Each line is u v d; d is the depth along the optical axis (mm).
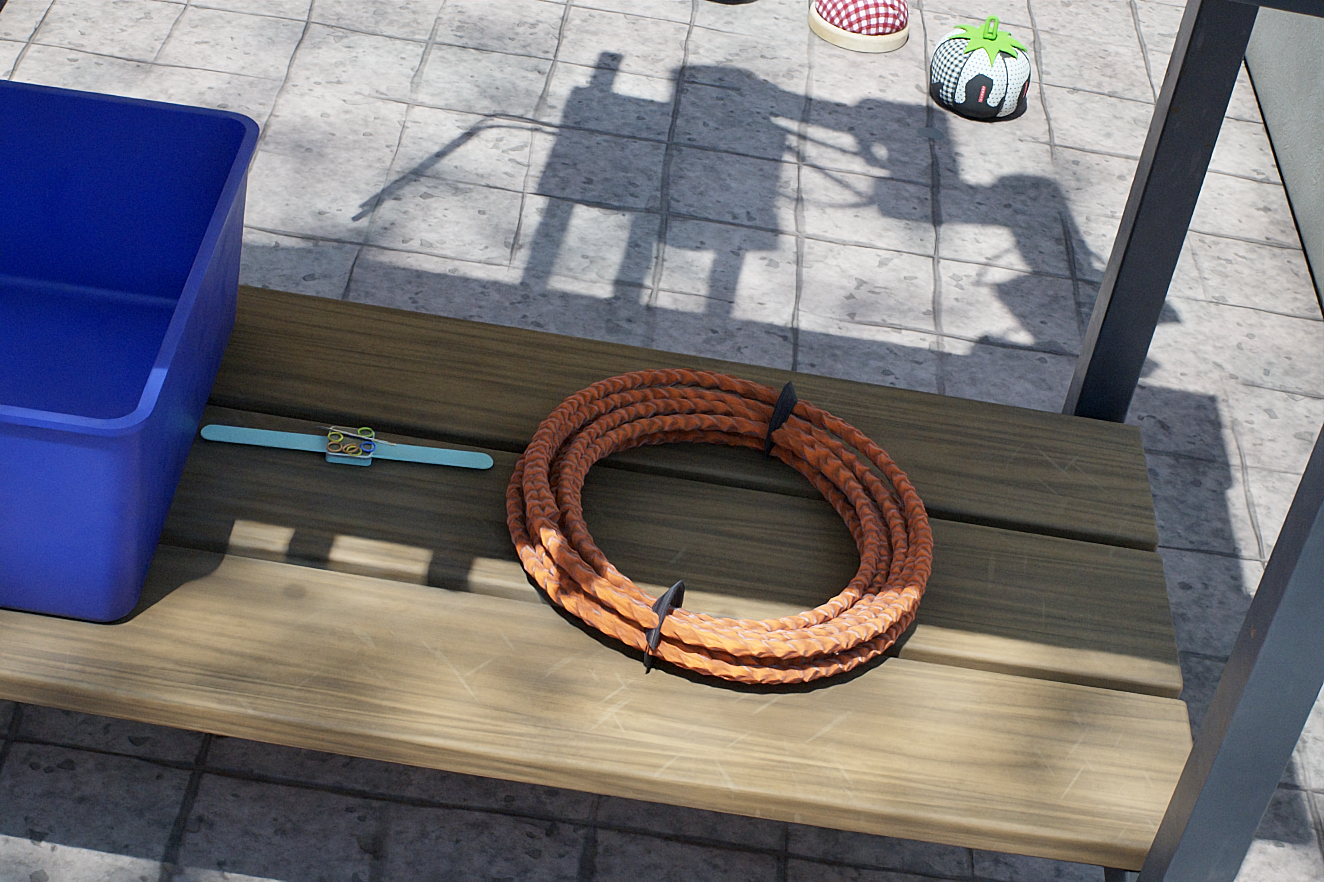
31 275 1187
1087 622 1101
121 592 989
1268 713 873
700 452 1164
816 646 1009
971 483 1177
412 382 1176
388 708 987
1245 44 1114
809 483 1157
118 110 1127
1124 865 993
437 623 1035
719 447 1170
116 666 982
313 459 1115
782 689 1033
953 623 1086
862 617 1033
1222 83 1128
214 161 1142
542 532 1042
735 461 1163
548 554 1051
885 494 1115
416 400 1165
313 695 987
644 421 1133
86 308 1181
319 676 996
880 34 1955
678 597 1035
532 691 1009
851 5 1946
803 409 1153
